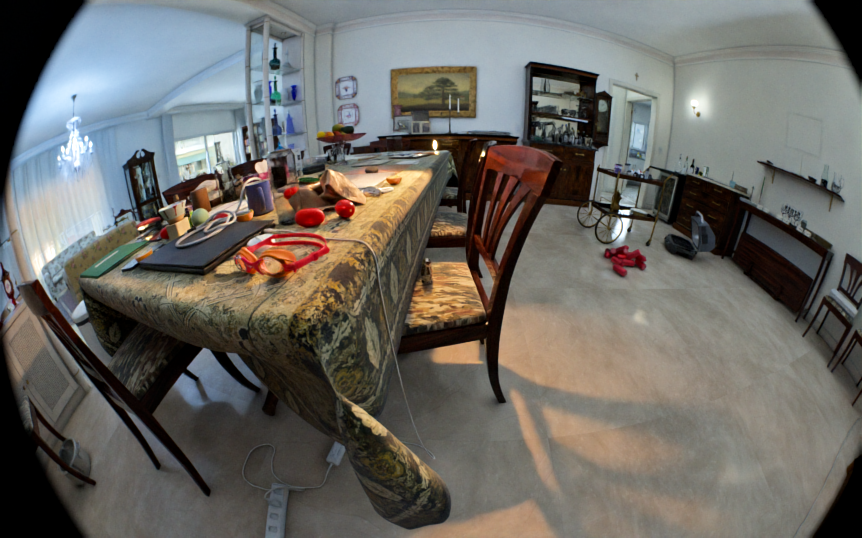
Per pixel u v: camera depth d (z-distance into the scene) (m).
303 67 2.812
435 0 2.380
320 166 1.426
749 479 0.351
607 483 0.604
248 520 0.434
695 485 0.471
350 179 0.923
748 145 1.688
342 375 0.312
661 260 2.099
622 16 1.959
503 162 0.798
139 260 0.343
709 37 1.385
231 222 0.487
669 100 2.986
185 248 0.384
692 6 1.029
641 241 2.521
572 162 3.375
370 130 3.724
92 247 1.020
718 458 0.515
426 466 0.343
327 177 0.588
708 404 0.755
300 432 0.788
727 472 0.442
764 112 1.237
